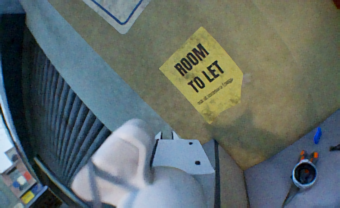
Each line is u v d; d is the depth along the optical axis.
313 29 0.218
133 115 0.568
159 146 0.169
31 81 0.958
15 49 0.639
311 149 0.285
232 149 0.488
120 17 0.400
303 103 0.320
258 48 0.317
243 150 0.474
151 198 0.067
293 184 0.260
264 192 0.338
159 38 0.399
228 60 0.363
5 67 0.640
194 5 0.322
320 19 0.192
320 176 0.204
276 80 0.333
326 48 0.218
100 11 0.407
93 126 0.841
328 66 0.236
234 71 0.370
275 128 0.394
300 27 0.236
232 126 0.449
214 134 0.486
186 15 0.343
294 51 0.275
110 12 0.400
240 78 0.373
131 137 0.070
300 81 0.300
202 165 0.123
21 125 1.262
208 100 0.437
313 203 0.174
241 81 0.375
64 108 0.906
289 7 0.225
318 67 0.255
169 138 0.561
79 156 1.154
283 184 0.300
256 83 0.361
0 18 0.374
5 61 0.610
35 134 1.596
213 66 0.386
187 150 0.157
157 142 0.176
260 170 0.424
